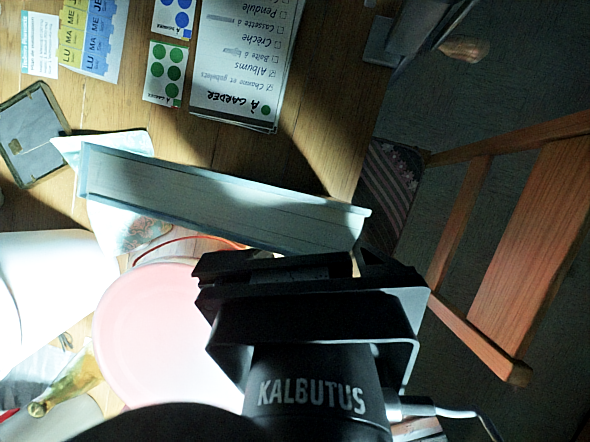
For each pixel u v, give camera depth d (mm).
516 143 351
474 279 1100
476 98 983
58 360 468
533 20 922
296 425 59
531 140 327
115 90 373
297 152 361
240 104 335
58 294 308
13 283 264
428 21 251
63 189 409
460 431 1228
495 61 955
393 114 1023
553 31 921
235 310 91
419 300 87
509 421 1193
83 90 378
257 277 104
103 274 384
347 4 324
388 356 111
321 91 344
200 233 397
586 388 1129
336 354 75
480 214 1052
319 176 363
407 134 1030
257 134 363
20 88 388
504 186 1025
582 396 1137
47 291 295
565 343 1105
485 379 1171
